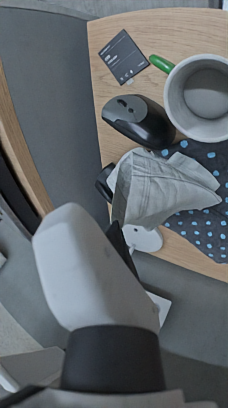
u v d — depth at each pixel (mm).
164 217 284
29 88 172
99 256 69
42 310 401
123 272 87
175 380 258
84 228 70
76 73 232
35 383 102
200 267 452
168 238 428
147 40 141
